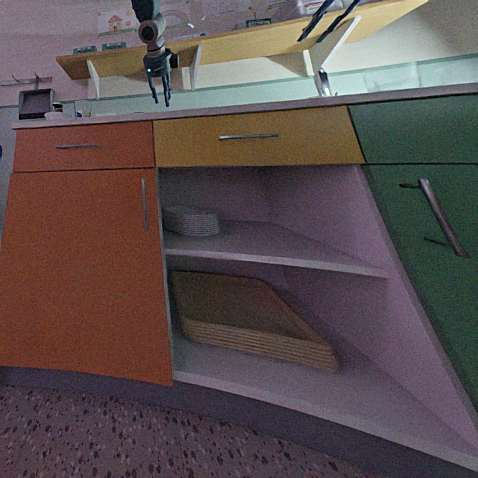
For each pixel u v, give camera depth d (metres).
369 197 0.557
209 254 0.599
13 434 0.539
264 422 0.535
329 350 0.570
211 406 0.554
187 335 0.621
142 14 0.520
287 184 0.816
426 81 1.000
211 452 0.499
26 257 0.649
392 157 0.552
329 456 0.513
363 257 0.584
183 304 0.702
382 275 0.539
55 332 0.591
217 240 0.690
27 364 0.587
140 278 0.581
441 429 0.496
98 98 1.228
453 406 0.490
